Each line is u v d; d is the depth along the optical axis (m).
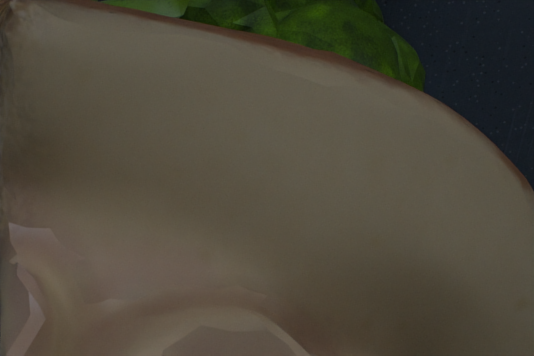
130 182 0.088
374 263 0.094
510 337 0.100
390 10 0.337
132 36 0.085
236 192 0.089
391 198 0.092
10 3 0.084
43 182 0.089
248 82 0.088
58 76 0.084
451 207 0.094
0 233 0.091
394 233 0.093
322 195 0.090
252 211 0.090
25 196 0.090
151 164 0.088
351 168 0.091
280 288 0.093
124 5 0.284
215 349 0.087
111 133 0.086
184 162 0.088
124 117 0.086
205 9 0.249
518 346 0.100
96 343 0.087
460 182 0.094
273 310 0.093
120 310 0.089
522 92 0.351
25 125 0.086
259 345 0.089
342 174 0.090
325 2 0.255
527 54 0.342
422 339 0.099
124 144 0.087
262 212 0.090
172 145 0.087
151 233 0.090
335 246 0.092
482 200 0.095
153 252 0.090
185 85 0.086
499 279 0.097
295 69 0.089
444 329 0.098
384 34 0.257
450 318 0.098
